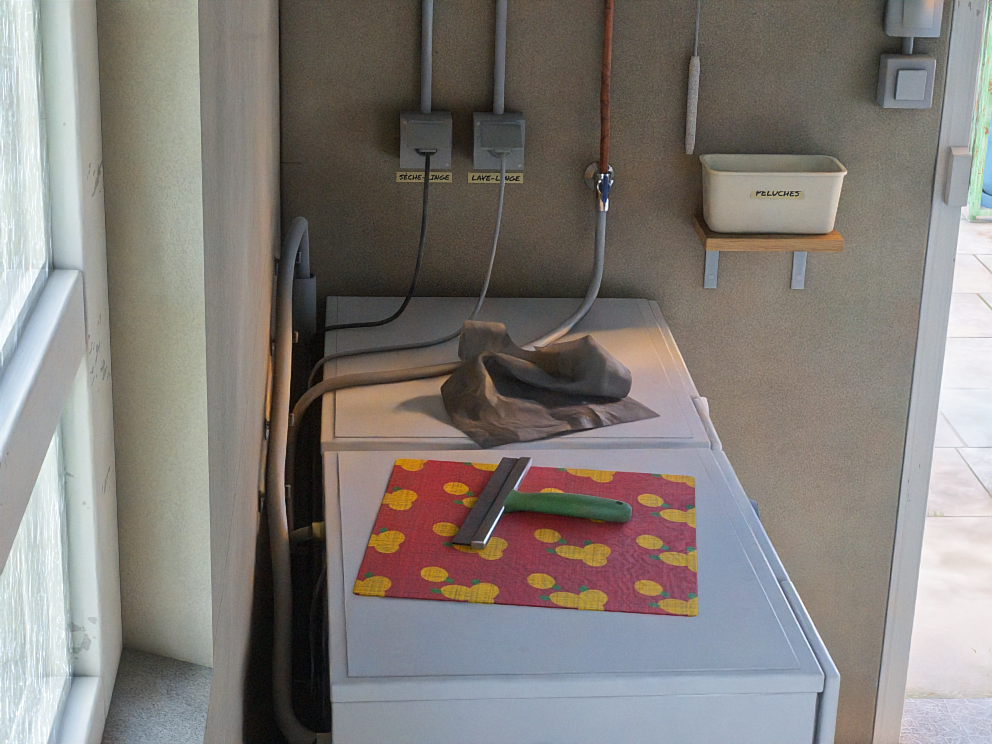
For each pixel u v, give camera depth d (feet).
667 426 8.522
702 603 6.964
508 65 9.780
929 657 12.477
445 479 7.901
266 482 7.702
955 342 18.164
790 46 9.843
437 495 7.752
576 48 9.773
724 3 9.744
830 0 9.775
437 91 9.802
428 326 9.656
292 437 8.710
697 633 6.752
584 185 10.023
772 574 7.214
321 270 10.087
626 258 10.176
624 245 10.150
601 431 8.445
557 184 10.012
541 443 8.341
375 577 7.064
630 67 9.825
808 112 9.968
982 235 21.513
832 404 10.543
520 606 6.900
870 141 10.044
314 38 9.668
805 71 9.893
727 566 7.248
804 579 10.902
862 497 10.749
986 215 21.875
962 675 12.271
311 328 9.863
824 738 6.617
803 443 10.612
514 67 9.785
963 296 19.463
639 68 9.830
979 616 13.024
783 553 10.837
